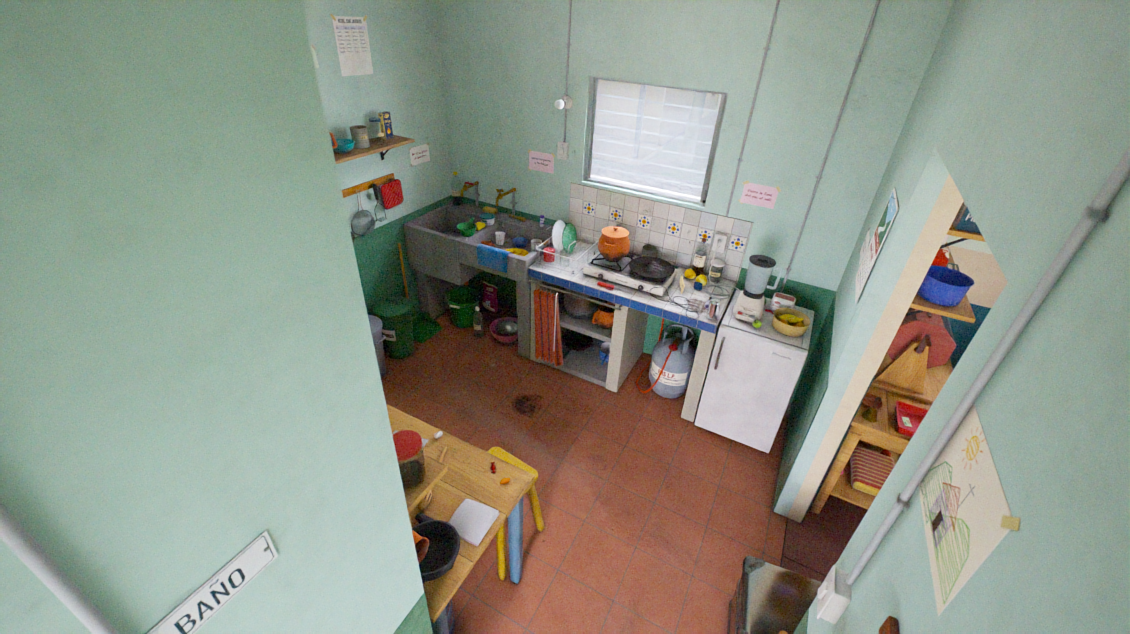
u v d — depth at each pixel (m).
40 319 0.495
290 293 0.737
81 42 0.465
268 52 0.614
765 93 2.717
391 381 3.503
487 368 3.676
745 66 2.703
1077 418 0.566
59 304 0.504
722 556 2.522
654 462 3.008
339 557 1.018
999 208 0.970
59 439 0.537
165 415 0.627
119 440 0.589
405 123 3.439
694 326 2.916
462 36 3.418
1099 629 0.454
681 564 2.474
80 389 0.541
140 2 0.494
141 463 0.619
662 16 2.781
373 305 3.659
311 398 0.830
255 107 0.618
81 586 0.600
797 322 2.768
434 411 3.276
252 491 0.778
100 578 0.616
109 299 0.540
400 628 1.334
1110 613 0.448
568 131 3.371
